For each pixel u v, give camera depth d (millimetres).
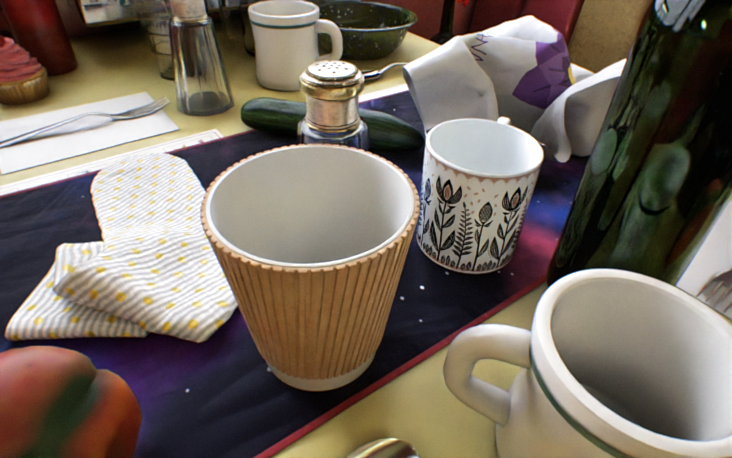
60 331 270
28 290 307
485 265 335
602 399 252
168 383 258
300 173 263
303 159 259
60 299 291
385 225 259
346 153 257
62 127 490
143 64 652
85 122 502
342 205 274
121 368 264
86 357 196
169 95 571
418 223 357
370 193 261
